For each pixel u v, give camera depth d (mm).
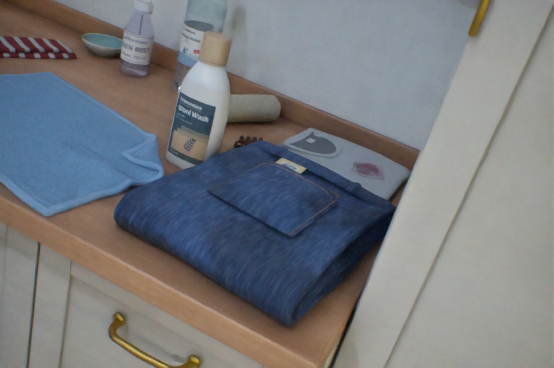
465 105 595
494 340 673
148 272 691
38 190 770
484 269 650
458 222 645
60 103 1024
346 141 1183
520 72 565
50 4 1421
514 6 548
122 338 755
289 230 747
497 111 585
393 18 1141
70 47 1302
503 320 661
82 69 1205
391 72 1176
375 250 877
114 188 822
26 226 742
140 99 1147
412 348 720
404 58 1157
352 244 806
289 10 1219
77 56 1250
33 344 883
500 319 662
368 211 872
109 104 1087
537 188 599
